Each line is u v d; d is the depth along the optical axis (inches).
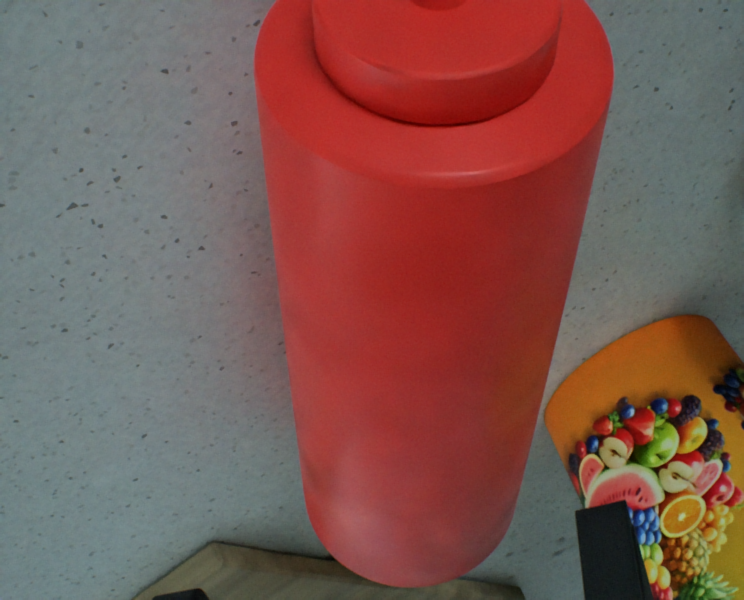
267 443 12.44
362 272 7.15
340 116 6.56
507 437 9.26
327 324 7.89
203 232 9.27
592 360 13.85
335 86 6.68
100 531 12.56
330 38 6.38
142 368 10.41
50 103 7.56
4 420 10.19
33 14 6.93
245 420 11.87
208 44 7.72
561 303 8.29
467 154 6.42
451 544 10.59
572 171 6.73
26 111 7.52
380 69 6.23
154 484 12.19
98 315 9.56
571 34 6.96
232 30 7.71
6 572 12.48
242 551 14.05
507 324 7.69
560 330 13.06
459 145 6.44
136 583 13.99
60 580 13.14
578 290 12.49
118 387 10.50
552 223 7.02
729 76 10.43
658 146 10.89
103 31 7.27
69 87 7.52
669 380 13.34
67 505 11.82
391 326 7.53
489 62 6.23
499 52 6.28
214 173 8.77
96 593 13.79
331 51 6.44
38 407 10.24
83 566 13.08
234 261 9.72
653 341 13.67
